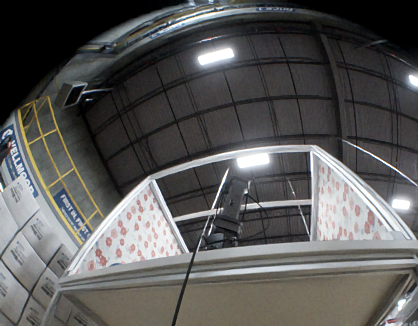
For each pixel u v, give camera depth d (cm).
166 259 39.7
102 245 79.0
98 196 652.6
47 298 61.6
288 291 42.7
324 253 32.7
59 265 72.7
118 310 60.0
